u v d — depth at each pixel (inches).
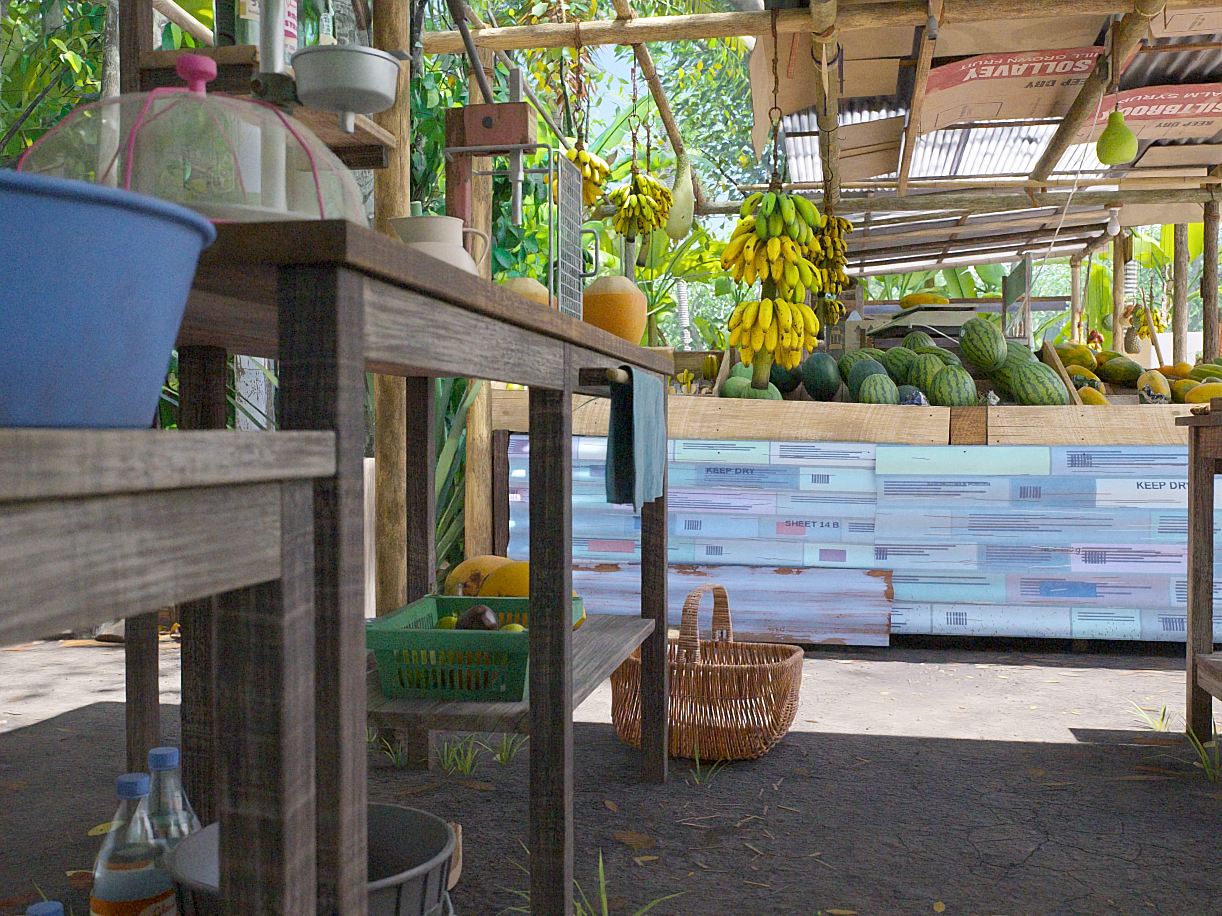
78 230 24.35
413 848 53.75
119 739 109.16
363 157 79.00
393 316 38.08
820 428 158.24
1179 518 148.29
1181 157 229.78
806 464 157.77
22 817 86.84
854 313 233.62
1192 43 174.14
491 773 98.02
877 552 155.30
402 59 52.50
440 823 52.29
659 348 181.20
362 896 35.63
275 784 30.70
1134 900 71.11
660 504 94.84
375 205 102.72
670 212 205.81
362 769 35.61
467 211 85.09
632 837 82.09
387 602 102.72
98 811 88.21
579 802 90.24
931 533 154.02
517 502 164.86
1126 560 149.56
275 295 41.60
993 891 72.54
